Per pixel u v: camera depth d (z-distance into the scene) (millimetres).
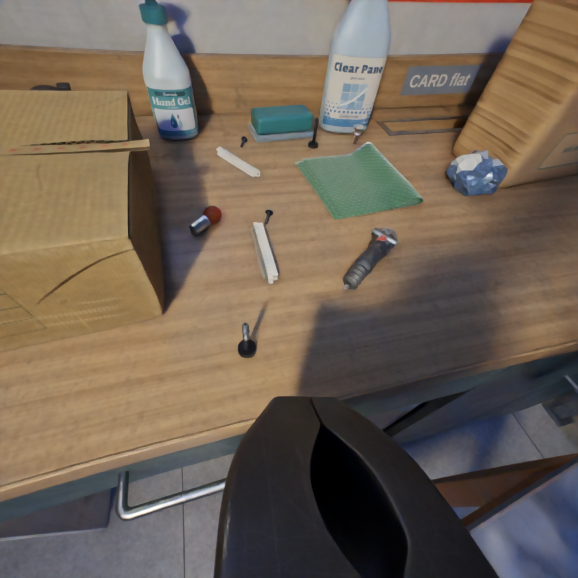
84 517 749
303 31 524
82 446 224
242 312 305
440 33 584
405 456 98
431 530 75
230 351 278
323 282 337
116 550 825
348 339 295
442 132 598
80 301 244
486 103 470
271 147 512
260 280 332
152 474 339
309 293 326
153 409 242
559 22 376
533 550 225
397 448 101
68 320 256
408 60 586
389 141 558
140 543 836
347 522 104
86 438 227
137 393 249
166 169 449
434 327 312
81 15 448
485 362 292
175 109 463
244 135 531
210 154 484
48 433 227
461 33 594
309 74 560
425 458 1016
